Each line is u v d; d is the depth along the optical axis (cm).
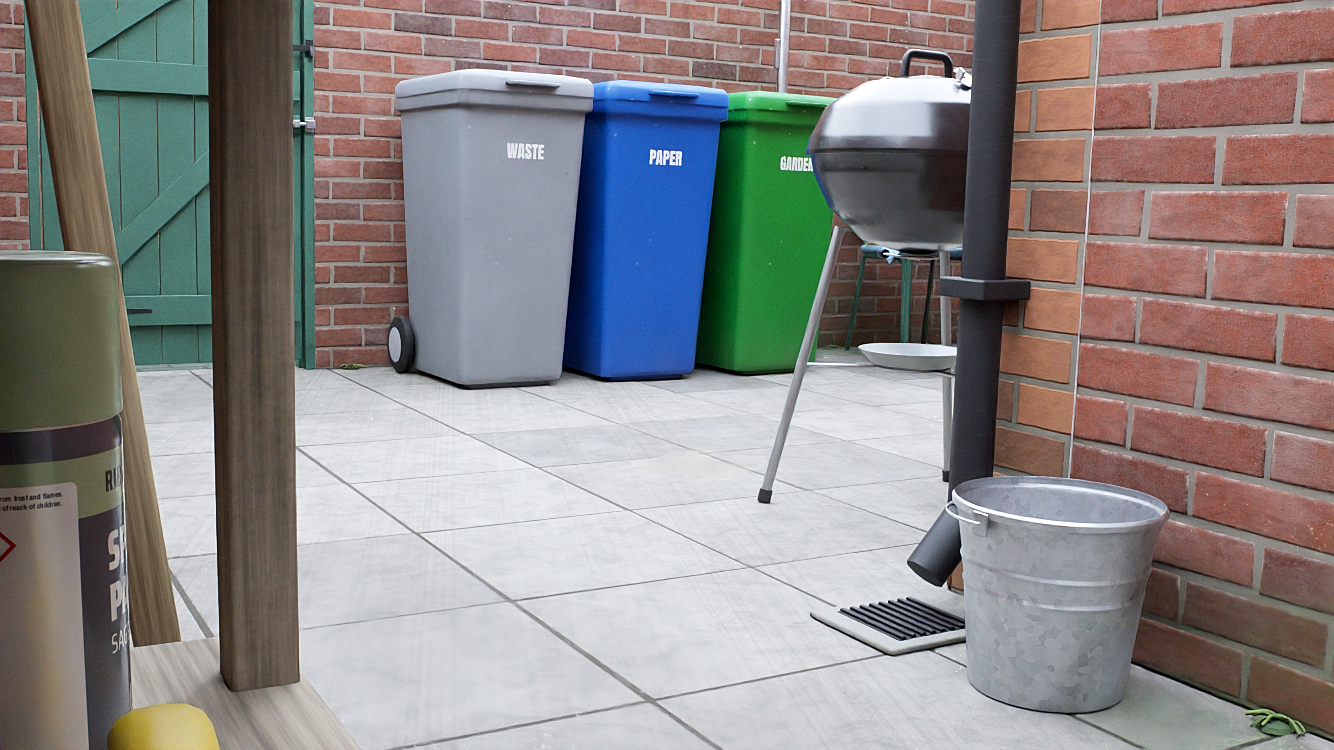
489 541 240.0
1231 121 166.4
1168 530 178.0
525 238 419.6
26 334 37.9
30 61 401.2
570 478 295.6
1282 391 161.6
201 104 431.0
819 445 344.1
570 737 153.7
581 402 404.5
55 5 85.0
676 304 453.4
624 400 410.8
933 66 584.1
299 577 213.7
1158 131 176.7
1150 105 177.5
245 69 52.6
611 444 337.5
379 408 382.7
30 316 37.9
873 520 264.2
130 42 417.2
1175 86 173.6
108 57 414.5
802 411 399.9
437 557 228.0
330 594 205.3
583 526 252.7
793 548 241.0
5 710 39.1
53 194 411.7
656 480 296.1
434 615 196.5
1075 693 163.9
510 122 408.2
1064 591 160.6
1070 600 160.9
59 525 39.2
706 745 152.6
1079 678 163.4
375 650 180.7
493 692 167.0
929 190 247.5
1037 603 162.2
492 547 236.0
